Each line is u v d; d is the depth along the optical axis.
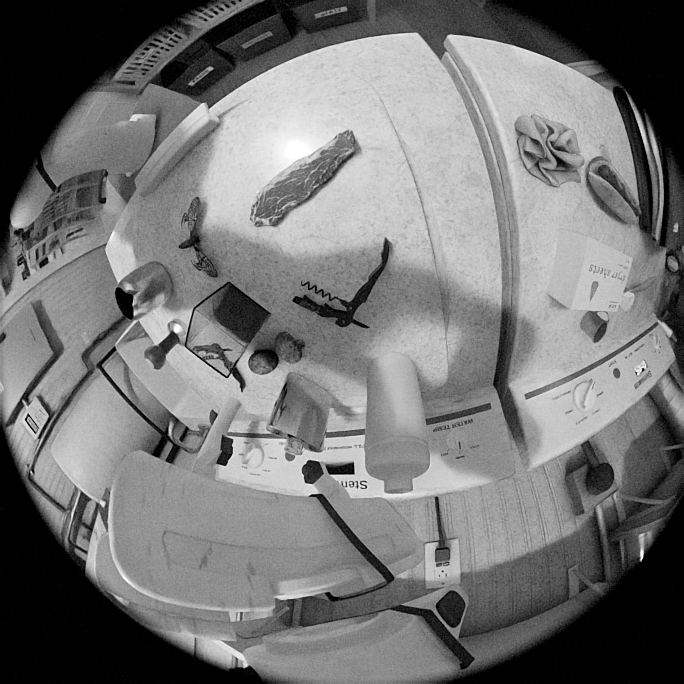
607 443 0.197
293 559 0.057
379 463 0.171
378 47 0.067
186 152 0.132
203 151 0.138
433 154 0.150
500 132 0.118
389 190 0.175
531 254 0.195
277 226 0.201
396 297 0.243
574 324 0.242
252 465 0.372
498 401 0.307
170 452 0.635
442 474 0.273
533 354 0.286
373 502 0.132
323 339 0.286
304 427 0.267
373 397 0.242
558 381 0.274
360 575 0.060
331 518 0.097
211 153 0.142
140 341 0.614
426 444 0.191
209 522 0.050
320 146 0.150
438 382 0.323
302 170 0.158
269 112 0.121
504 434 0.270
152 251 0.210
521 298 0.234
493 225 0.185
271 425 0.240
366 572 0.062
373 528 0.103
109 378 0.432
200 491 0.062
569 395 0.249
